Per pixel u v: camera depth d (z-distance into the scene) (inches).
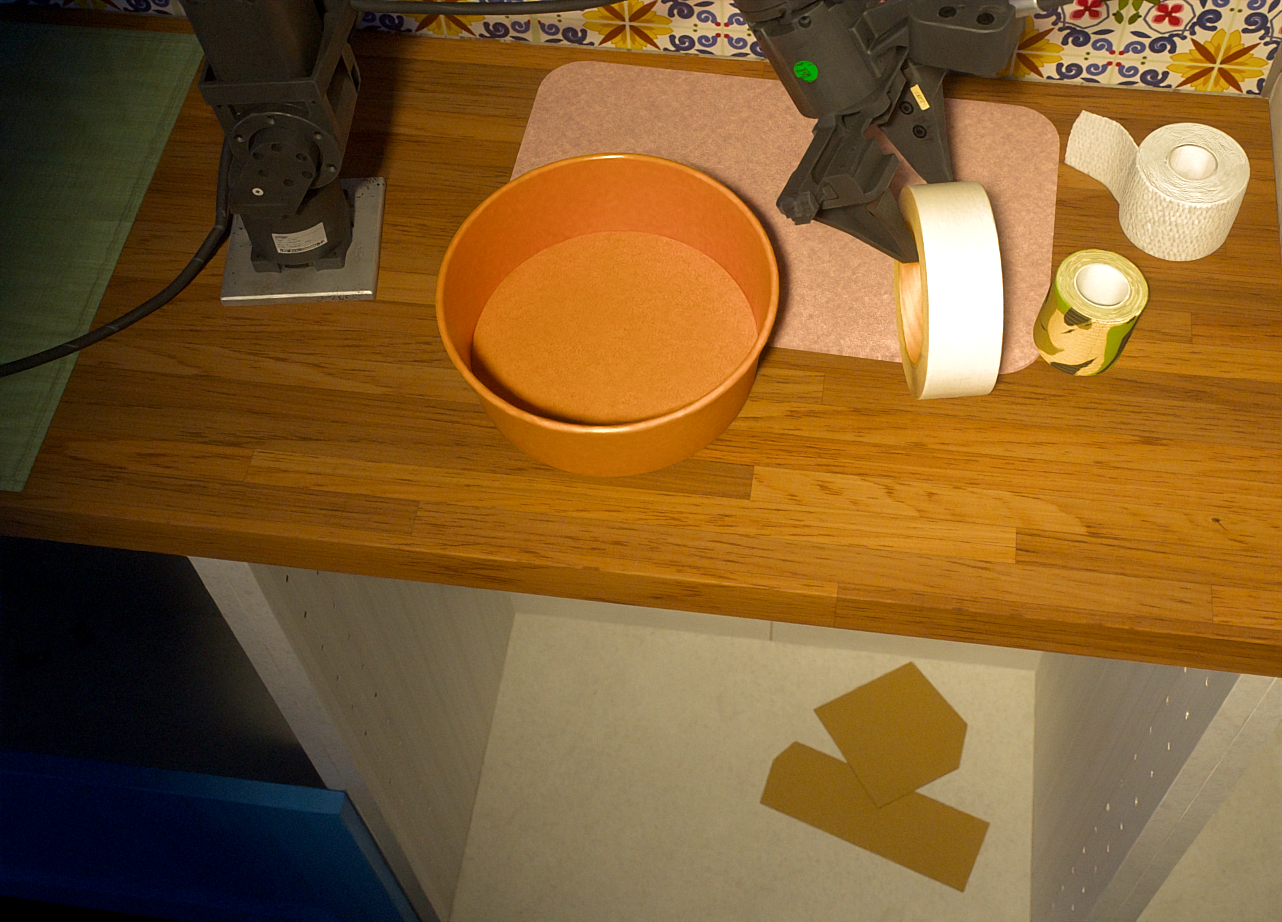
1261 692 34.64
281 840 51.53
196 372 36.14
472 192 38.74
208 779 49.17
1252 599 32.11
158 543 34.95
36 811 53.98
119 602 66.57
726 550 33.16
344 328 36.66
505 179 38.93
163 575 63.69
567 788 64.34
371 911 57.34
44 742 63.75
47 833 56.08
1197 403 34.68
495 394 35.07
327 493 34.27
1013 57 39.50
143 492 34.46
